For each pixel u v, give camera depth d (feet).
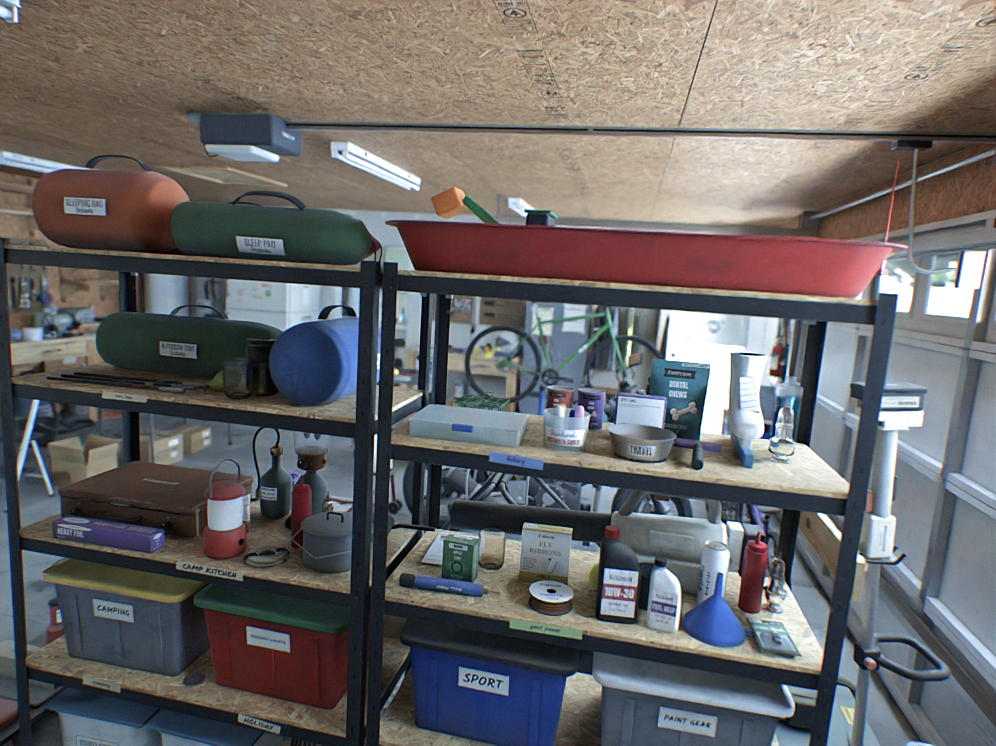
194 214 5.065
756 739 4.799
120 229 5.309
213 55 7.022
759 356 5.126
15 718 7.329
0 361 5.556
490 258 4.646
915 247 9.489
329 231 4.912
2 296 5.458
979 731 7.325
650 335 22.822
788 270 4.228
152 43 6.755
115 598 5.852
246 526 6.108
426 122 9.499
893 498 4.618
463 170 13.638
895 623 9.639
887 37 5.389
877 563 4.626
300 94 8.398
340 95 8.321
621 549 4.847
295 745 6.081
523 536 5.431
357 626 5.173
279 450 6.444
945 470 8.331
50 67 7.896
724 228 16.150
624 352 23.095
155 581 5.906
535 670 4.992
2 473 13.978
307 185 17.912
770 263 4.231
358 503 5.019
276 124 9.276
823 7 4.910
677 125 8.732
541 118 8.828
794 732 7.428
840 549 4.308
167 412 5.296
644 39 5.774
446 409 5.384
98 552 5.645
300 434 21.611
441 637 5.297
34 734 7.530
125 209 5.229
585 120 8.783
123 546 5.610
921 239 9.654
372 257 34.024
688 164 11.397
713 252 4.278
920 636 8.275
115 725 6.067
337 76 7.500
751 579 5.154
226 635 5.685
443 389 6.312
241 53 6.893
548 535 5.394
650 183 13.758
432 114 8.998
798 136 8.135
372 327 4.792
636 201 16.809
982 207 8.368
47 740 7.451
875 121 7.920
